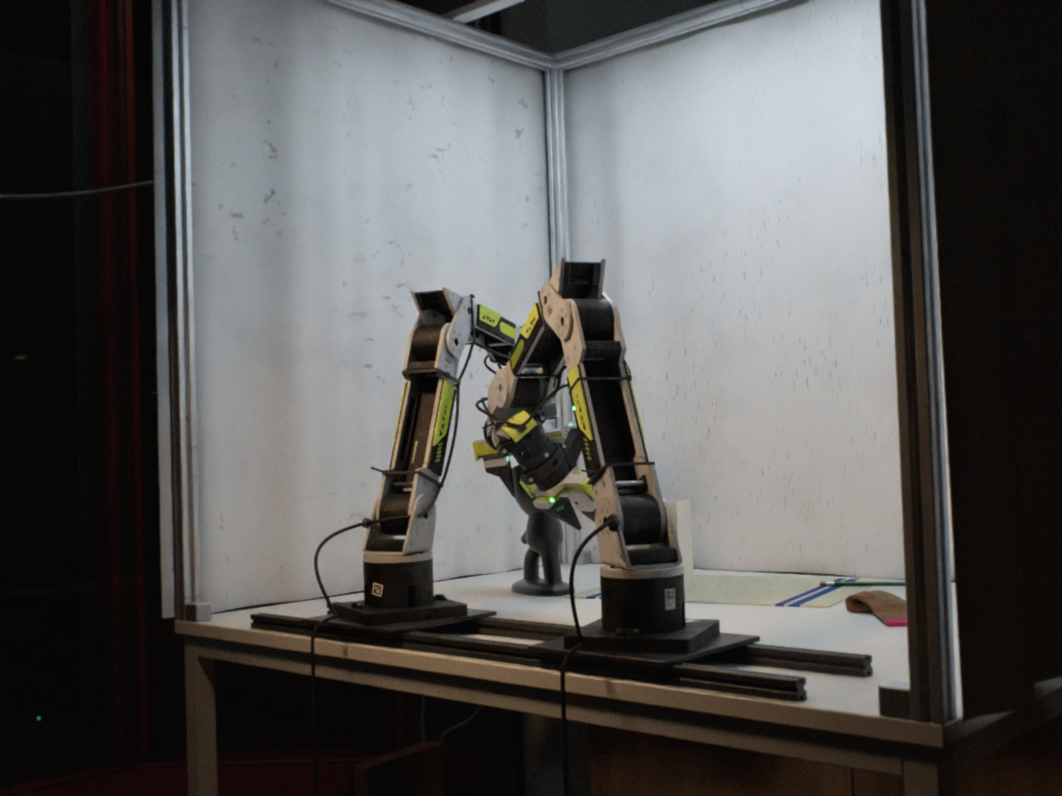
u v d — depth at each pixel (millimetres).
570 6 2861
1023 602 1063
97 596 3291
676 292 2363
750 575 2163
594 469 1369
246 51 1998
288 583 2005
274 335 2013
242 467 1962
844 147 2106
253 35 2009
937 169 1019
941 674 1006
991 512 1041
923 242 1019
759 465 2231
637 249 2417
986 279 1047
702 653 1250
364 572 1591
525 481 1686
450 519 2290
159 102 1875
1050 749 1980
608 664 1263
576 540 2493
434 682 1442
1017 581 1056
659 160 2392
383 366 2190
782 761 2340
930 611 1011
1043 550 1169
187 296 1833
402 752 2672
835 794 2259
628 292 2426
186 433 1827
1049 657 1171
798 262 2187
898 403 1031
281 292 2023
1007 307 1144
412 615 1539
